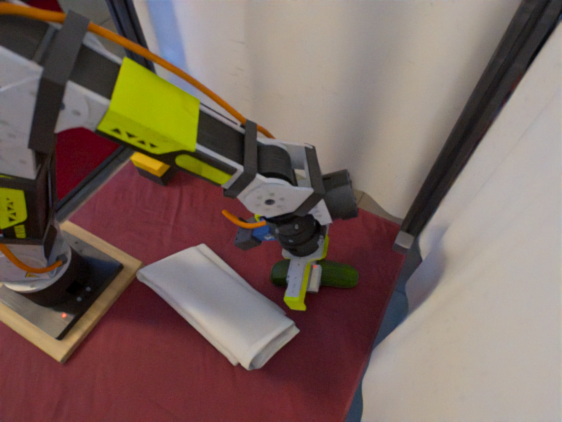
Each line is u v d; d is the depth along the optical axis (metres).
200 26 0.577
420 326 0.324
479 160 0.445
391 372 0.375
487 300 0.201
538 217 0.193
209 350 0.549
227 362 0.539
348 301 0.594
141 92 0.301
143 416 0.499
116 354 0.545
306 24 0.484
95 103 0.270
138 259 0.635
